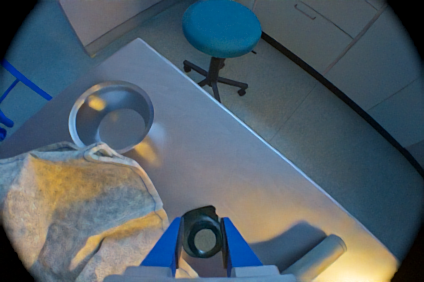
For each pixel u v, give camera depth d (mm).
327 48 1176
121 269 200
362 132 1364
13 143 254
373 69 1056
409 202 1226
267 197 273
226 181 274
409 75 911
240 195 270
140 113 287
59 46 1317
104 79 305
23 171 193
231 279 65
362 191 1211
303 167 1219
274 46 1515
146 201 248
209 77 1161
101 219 233
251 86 1374
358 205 1177
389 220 1165
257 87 1377
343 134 1336
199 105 308
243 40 778
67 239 220
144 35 1423
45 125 269
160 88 310
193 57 1401
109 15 1187
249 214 263
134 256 210
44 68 1244
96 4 1060
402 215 1187
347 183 1218
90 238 198
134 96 270
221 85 1349
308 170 1216
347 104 1423
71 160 183
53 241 216
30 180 197
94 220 231
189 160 278
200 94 315
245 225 257
